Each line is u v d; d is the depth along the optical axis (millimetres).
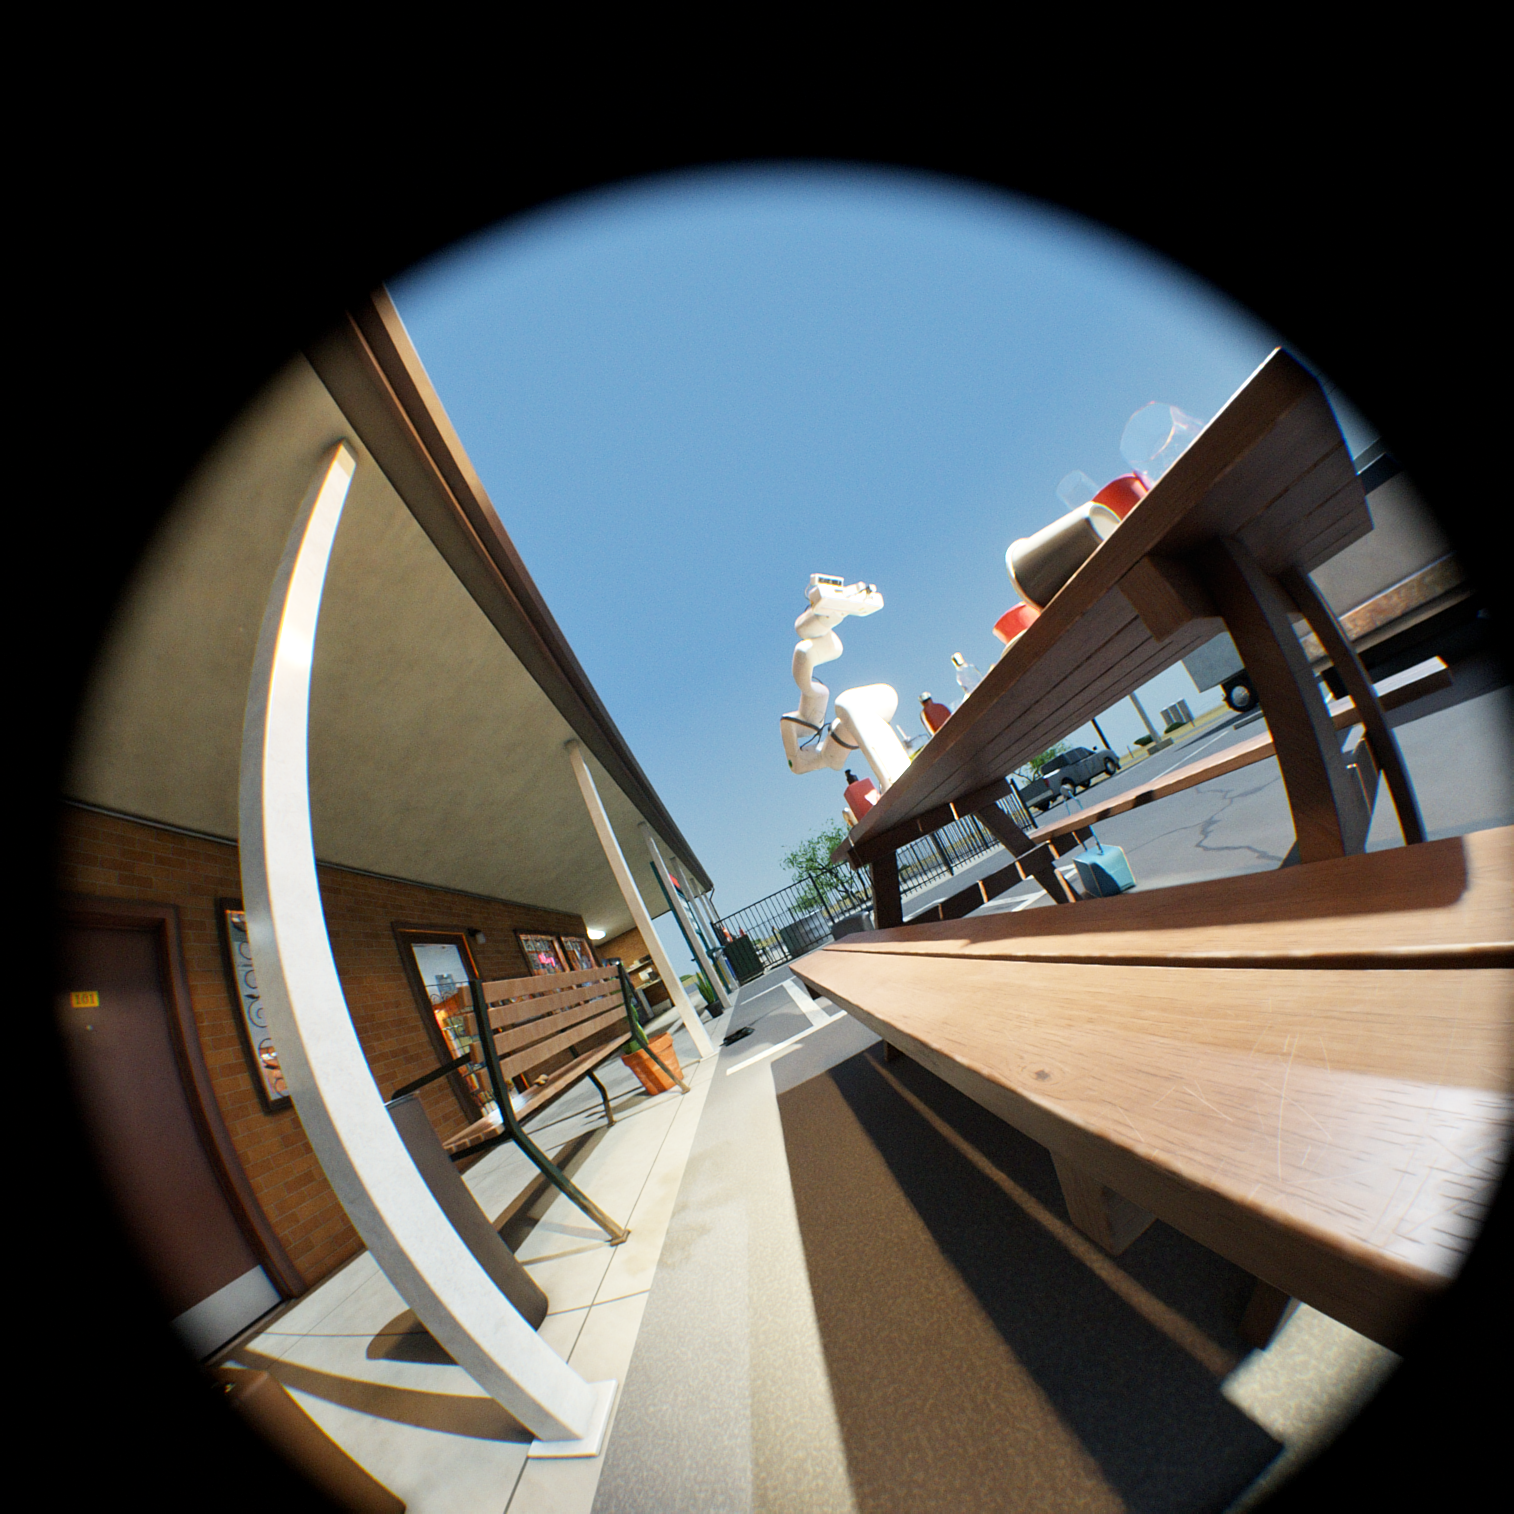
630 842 5295
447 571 1036
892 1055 1273
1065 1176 161
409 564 890
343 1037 337
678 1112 1734
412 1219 302
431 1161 559
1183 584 185
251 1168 720
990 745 679
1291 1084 69
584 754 2953
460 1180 616
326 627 828
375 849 2233
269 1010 266
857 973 668
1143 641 399
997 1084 186
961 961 426
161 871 618
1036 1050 190
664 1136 1491
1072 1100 139
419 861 2767
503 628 1510
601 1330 503
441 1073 794
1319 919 108
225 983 929
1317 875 131
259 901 274
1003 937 424
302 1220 840
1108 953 240
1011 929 436
